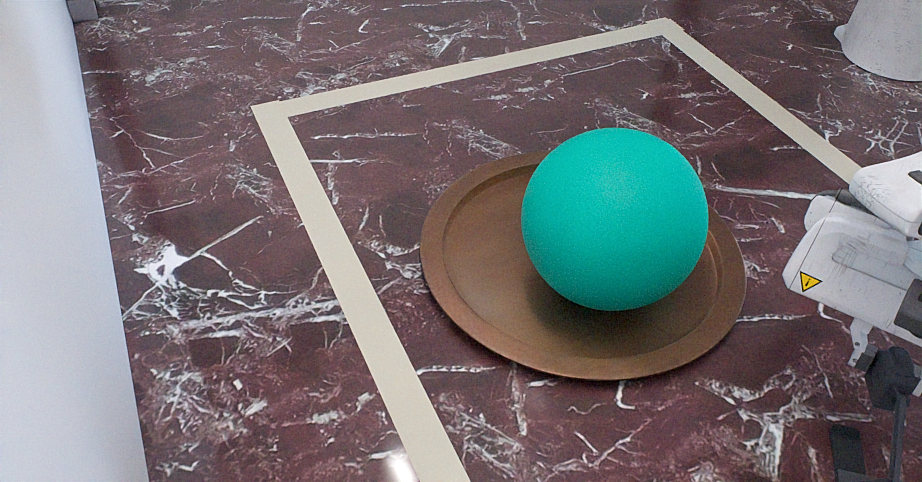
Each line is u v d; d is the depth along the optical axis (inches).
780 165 38.32
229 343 29.68
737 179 37.47
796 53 46.29
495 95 42.48
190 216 34.91
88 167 33.80
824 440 26.97
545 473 25.89
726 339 30.21
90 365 20.93
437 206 34.73
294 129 39.88
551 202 27.74
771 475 25.96
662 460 26.31
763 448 26.71
